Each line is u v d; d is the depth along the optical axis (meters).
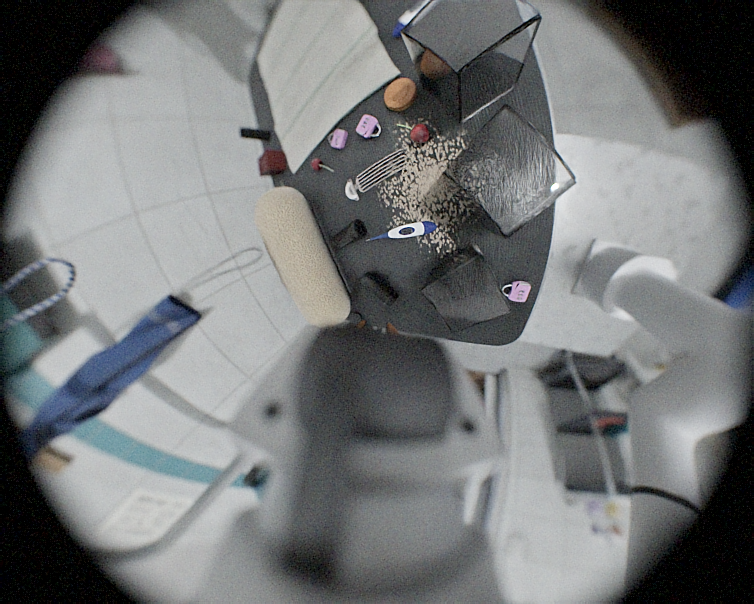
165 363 0.118
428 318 0.264
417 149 0.113
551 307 0.184
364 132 0.114
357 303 0.360
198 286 0.204
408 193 0.156
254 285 0.348
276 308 0.419
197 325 0.203
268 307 0.394
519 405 0.552
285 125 0.136
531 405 0.504
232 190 0.225
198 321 0.206
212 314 0.241
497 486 0.249
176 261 0.147
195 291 0.198
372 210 0.198
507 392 0.675
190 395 0.156
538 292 0.124
